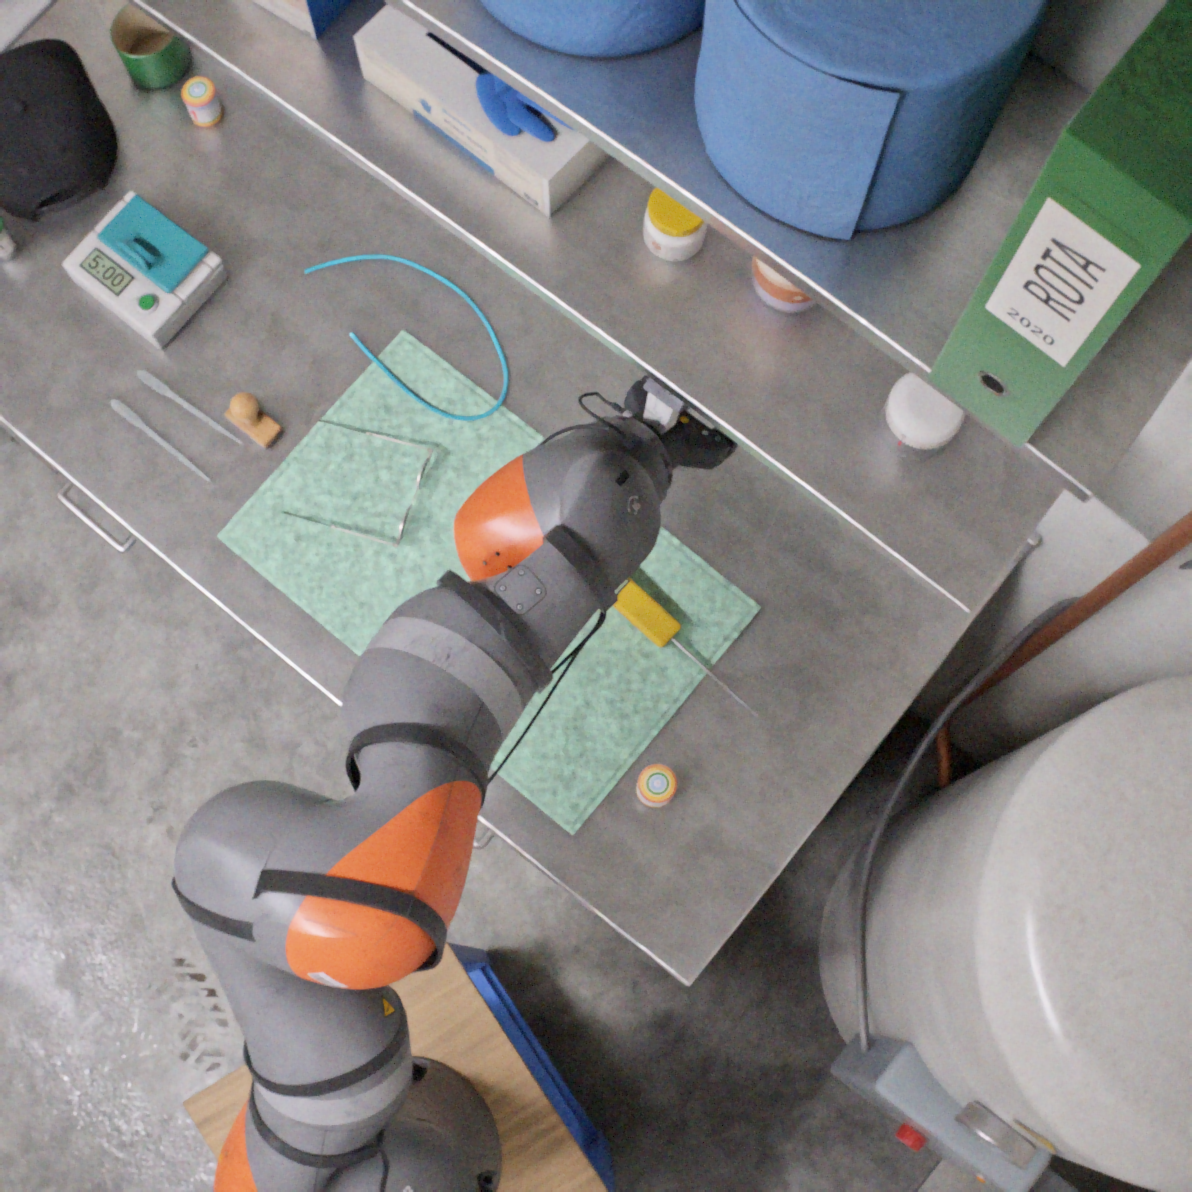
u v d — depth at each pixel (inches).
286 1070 50.96
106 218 72.22
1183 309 39.90
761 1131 99.78
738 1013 101.34
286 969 47.90
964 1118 64.12
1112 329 31.52
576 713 69.35
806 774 69.00
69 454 71.89
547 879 103.09
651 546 55.51
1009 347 35.17
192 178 74.77
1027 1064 54.43
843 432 53.18
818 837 103.68
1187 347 39.68
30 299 73.49
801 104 34.65
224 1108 73.02
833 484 52.81
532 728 69.21
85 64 76.15
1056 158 28.01
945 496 52.74
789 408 53.34
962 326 35.88
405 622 51.92
